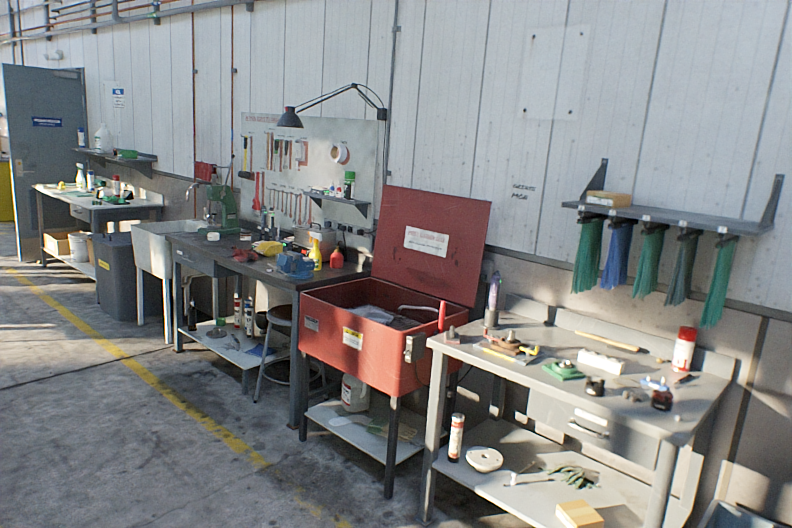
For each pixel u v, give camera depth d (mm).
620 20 2259
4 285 5312
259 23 3882
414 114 3048
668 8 2135
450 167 2929
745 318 2093
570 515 2079
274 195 3967
